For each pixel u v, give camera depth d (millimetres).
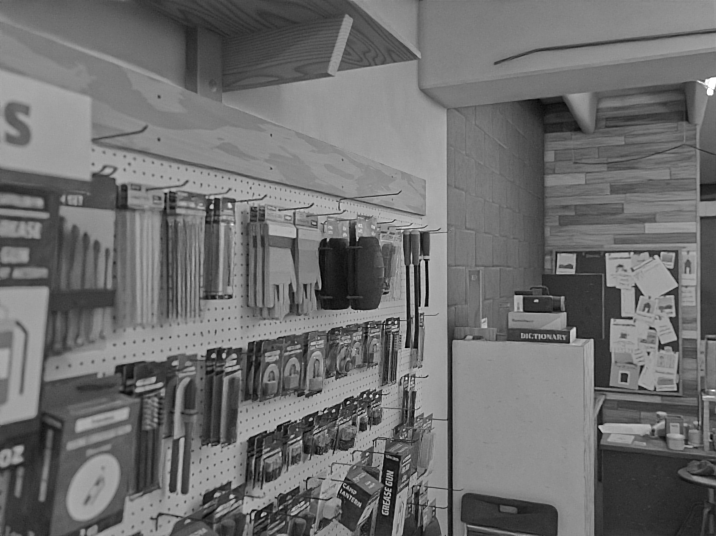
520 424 3132
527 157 5156
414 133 2831
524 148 5047
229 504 1420
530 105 5286
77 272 1060
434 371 3063
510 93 2960
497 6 2728
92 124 1149
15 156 805
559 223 5798
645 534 3992
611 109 5614
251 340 1623
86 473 994
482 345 3213
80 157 894
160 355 1330
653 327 5451
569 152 5767
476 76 2765
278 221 1610
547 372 3079
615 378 5571
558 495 3054
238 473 1571
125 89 1220
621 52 2519
